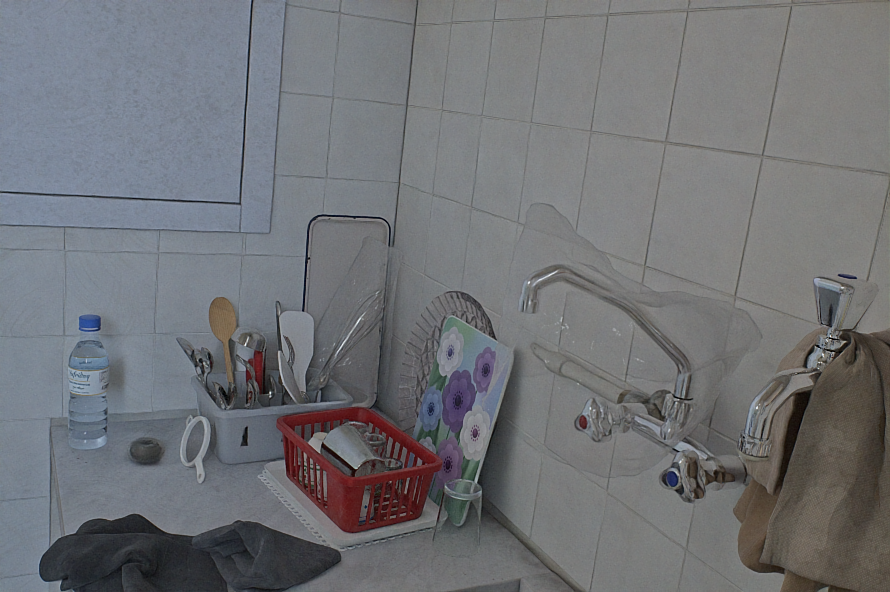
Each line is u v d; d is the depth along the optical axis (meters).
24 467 1.528
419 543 1.272
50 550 1.066
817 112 0.836
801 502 0.712
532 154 1.284
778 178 0.878
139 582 1.038
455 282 1.503
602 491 1.139
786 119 0.869
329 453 1.314
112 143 1.450
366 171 1.677
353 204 1.683
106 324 1.529
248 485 1.390
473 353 1.380
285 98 1.570
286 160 1.600
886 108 0.771
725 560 0.945
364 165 1.672
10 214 1.404
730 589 0.939
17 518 1.545
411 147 1.662
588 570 1.166
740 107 0.923
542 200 1.261
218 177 1.544
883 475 0.697
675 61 1.011
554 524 1.237
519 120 1.316
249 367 1.543
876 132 0.780
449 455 1.387
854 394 0.685
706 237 0.968
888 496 0.691
